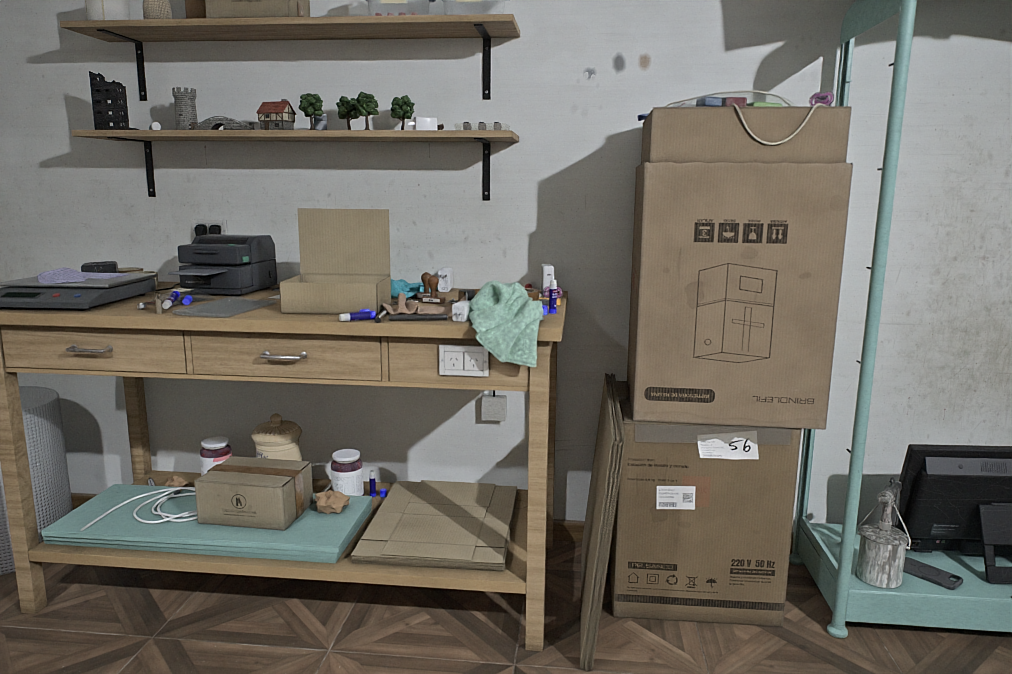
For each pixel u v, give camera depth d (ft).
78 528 6.584
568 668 5.943
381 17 6.517
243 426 8.262
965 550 6.836
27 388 7.989
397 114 7.020
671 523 6.404
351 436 8.147
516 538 6.807
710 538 6.399
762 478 6.254
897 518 6.600
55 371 6.130
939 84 6.802
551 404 7.544
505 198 7.437
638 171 6.627
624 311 7.541
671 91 7.063
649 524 6.424
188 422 8.325
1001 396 7.312
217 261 6.855
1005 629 6.244
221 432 8.306
